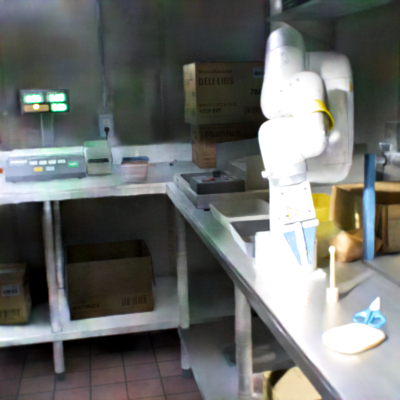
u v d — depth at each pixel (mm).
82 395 2578
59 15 3049
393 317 1061
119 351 2992
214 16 3197
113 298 2811
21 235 3219
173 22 3162
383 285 1224
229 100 2928
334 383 839
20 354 2997
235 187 1975
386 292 1184
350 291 1197
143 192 2586
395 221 1424
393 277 1195
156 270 3398
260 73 2941
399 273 1216
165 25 3157
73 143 3181
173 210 3352
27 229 3219
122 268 2784
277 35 1167
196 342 2510
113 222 3300
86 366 2844
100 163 2766
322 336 993
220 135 2936
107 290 2777
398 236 1429
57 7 3041
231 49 3246
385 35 2016
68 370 2810
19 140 3126
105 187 2551
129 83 3178
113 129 3151
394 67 1972
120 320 2774
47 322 2780
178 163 3197
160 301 2998
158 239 3367
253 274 1323
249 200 1929
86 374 2765
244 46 3257
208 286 3194
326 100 1092
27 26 3030
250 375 1564
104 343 3091
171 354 2939
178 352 2958
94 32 3097
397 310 1092
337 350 930
